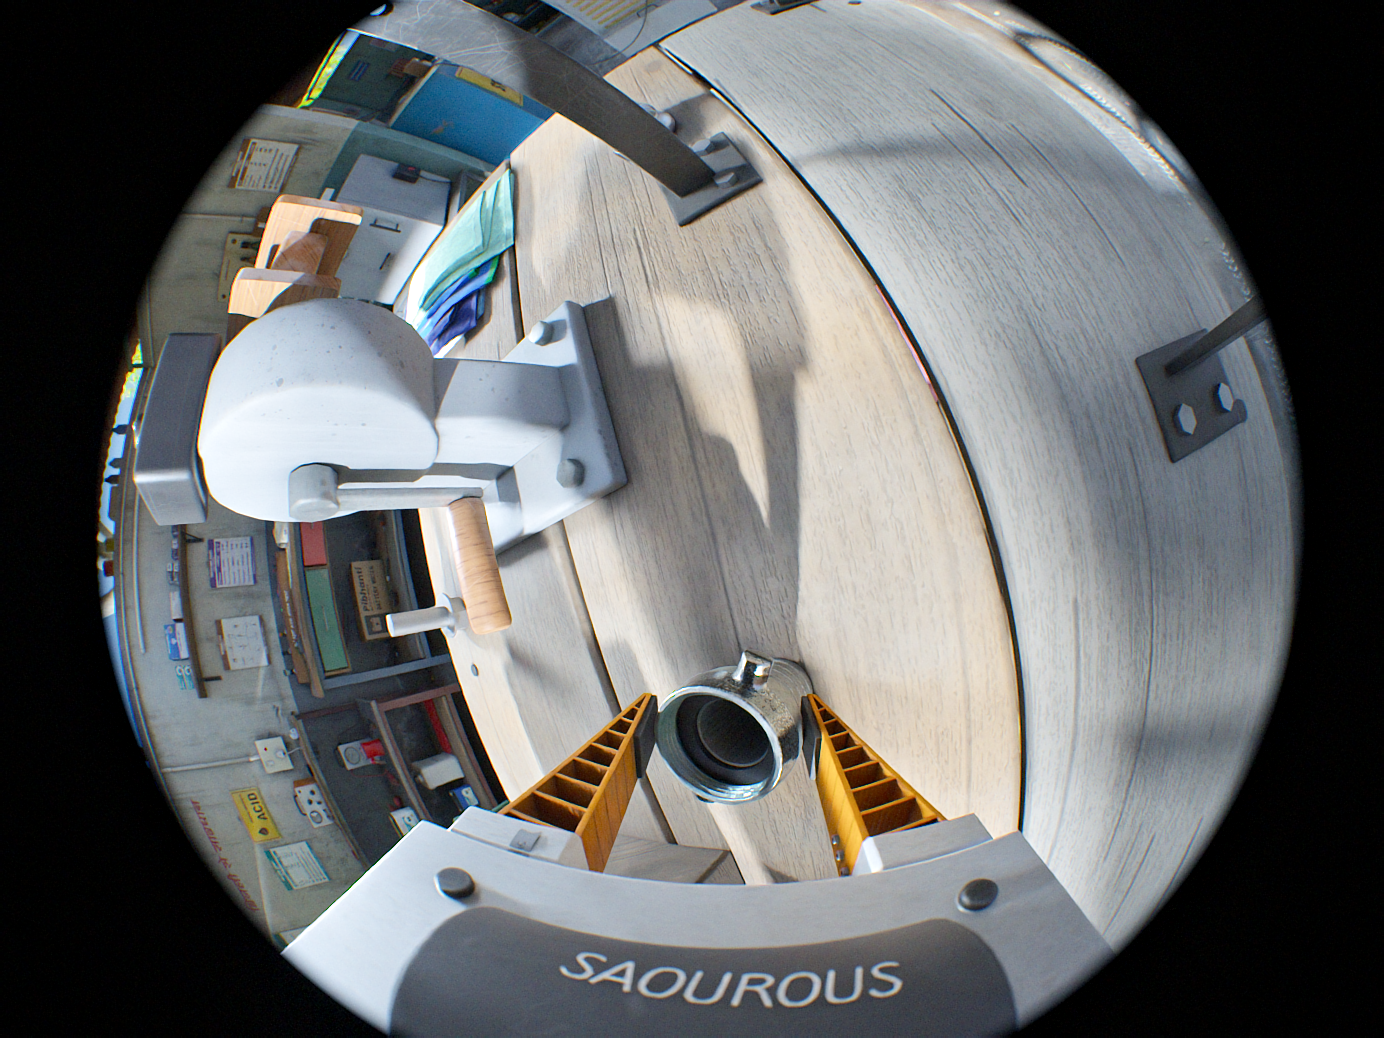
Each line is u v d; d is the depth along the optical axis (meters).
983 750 0.126
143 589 0.509
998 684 0.125
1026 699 0.120
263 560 1.340
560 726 0.247
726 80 0.164
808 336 0.160
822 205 0.171
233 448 0.080
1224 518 0.062
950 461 0.135
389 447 0.146
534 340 0.212
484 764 1.844
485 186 0.305
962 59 0.084
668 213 0.190
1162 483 0.085
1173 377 0.073
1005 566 0.127
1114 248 0.079
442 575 0.317
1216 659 0.059
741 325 0.174
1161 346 0.076
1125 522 0.096
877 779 0.091
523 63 0.071
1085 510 0.107
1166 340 0.074
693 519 0.190
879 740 0.149
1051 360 0.110
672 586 0.197
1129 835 0.069
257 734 0.961
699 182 0.172
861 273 0.146
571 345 0.206
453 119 0.936
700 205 0.176
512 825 0.062
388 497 0.158
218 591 1.019
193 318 0.665
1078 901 0.074
